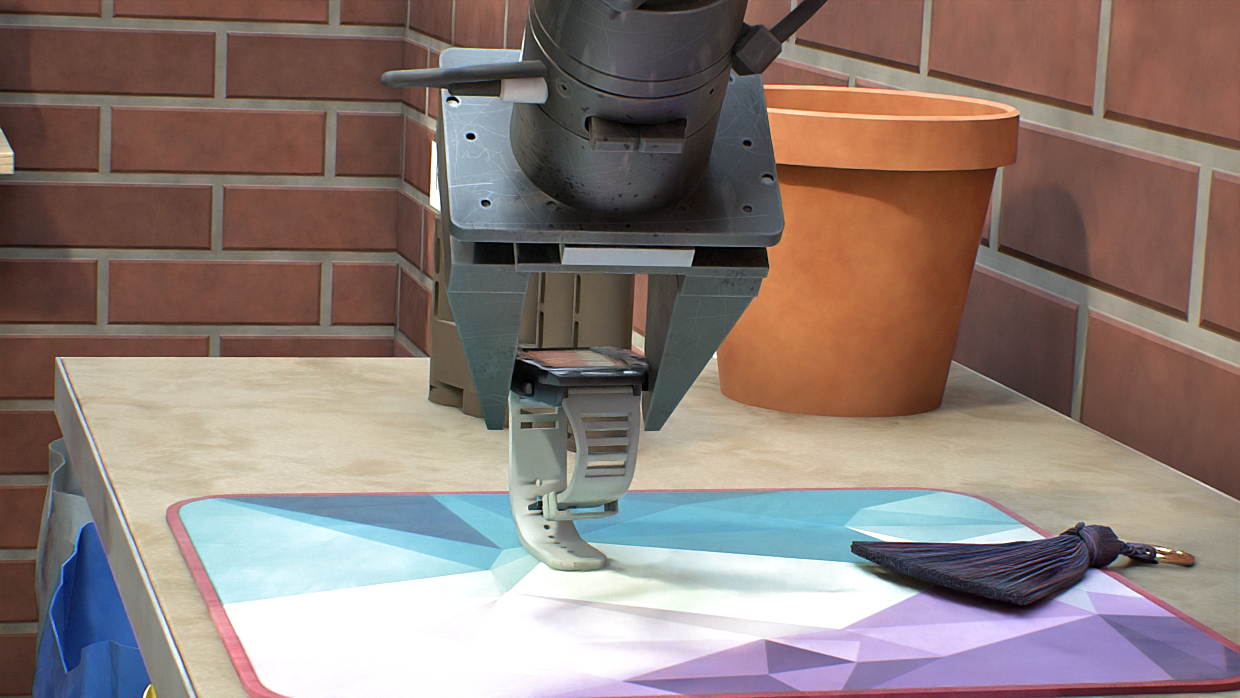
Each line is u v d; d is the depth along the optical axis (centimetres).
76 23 282.2
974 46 144.4
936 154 122.9
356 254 293.1
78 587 239.3
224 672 83.6
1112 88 128.7
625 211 88.0
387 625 88.4
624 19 81.5
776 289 125.6
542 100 85.5
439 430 119.5
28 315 285.9
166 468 110.0
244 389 126.4
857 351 125.6
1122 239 127.7
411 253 286.5
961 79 146.0
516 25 242.1
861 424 125.1
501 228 87.3
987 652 88.6
